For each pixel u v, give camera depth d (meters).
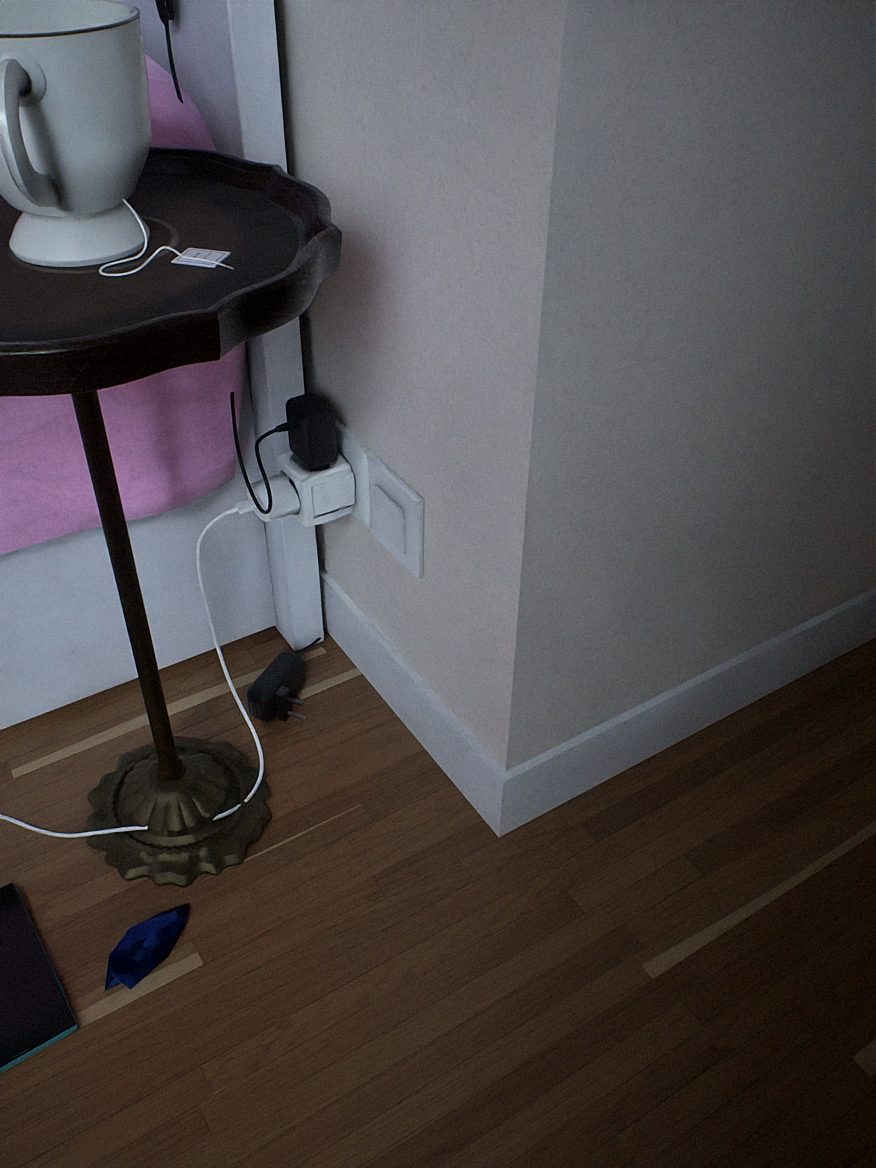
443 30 0.579
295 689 0.993
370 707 0.991
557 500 0.686
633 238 0.596
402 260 0.704
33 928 0.791
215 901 0.819
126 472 0.821
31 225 0.560
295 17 0.719
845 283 0.731
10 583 0.871
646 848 0.861
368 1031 0.734
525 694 0.791
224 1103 0.694
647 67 0.536
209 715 0.981
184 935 0.794
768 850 0.860
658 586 0.811
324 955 0.781
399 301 0.727
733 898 0.823
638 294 0.623
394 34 0.622
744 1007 0.750
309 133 0.759
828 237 0.692
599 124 0.539
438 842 0.865
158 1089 0.702
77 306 0.518
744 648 0.947
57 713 0.982
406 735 0.962
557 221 0.559
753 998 0.755
